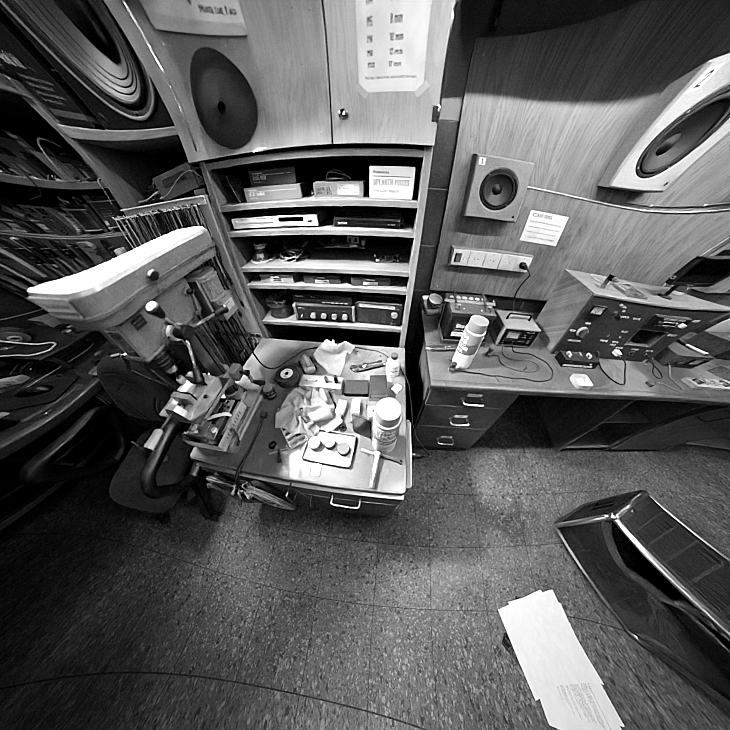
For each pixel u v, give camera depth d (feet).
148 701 2.268
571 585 2.883
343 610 2.801
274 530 3.631
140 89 1.550
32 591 2.872
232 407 2.370
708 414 2.967
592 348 3.082
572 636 2.538
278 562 3.254
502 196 2.661
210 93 1.430
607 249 3.001
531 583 2.947
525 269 3.255
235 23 1.229
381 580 3.126
